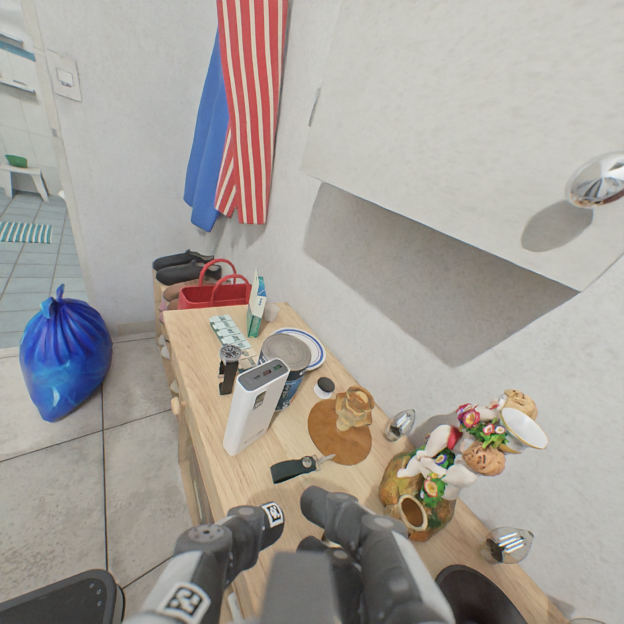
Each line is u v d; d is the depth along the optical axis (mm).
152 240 1253
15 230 1979
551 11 176
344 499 152
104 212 1080
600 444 278
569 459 300
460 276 374
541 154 188
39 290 1547
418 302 431
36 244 1924
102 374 1085
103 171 1000
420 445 458
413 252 429
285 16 565
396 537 107
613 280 258
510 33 194
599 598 292
